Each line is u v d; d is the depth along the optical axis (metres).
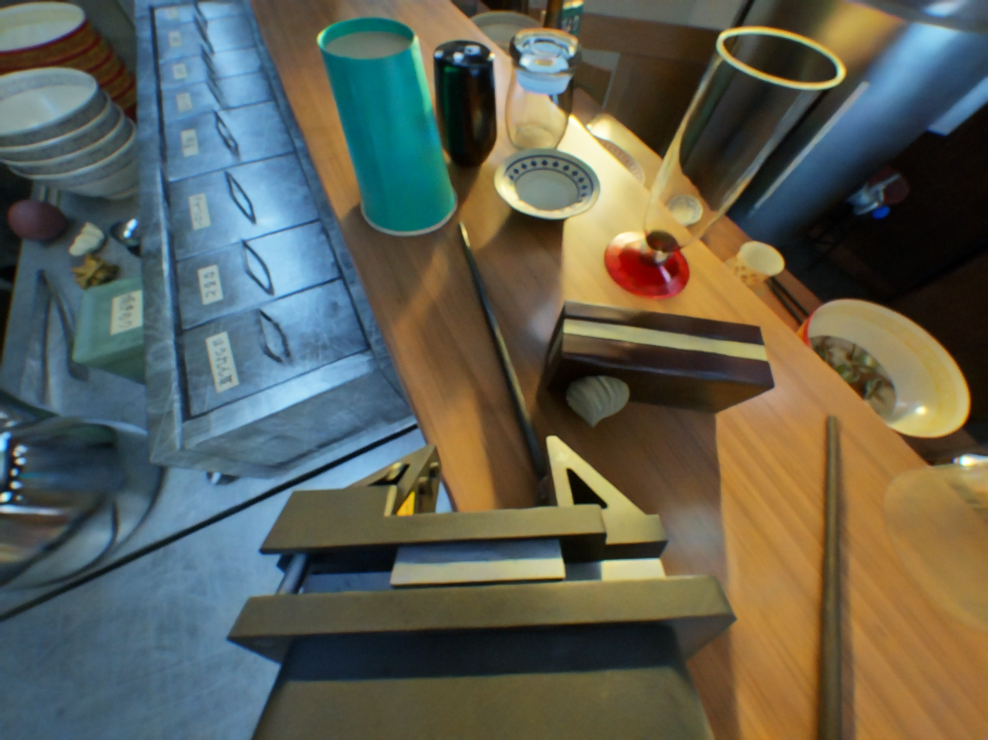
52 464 0.323
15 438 0.317
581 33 1.223
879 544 0.183
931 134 1.295
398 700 0.056
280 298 0.354
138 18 0.620
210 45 0.595
